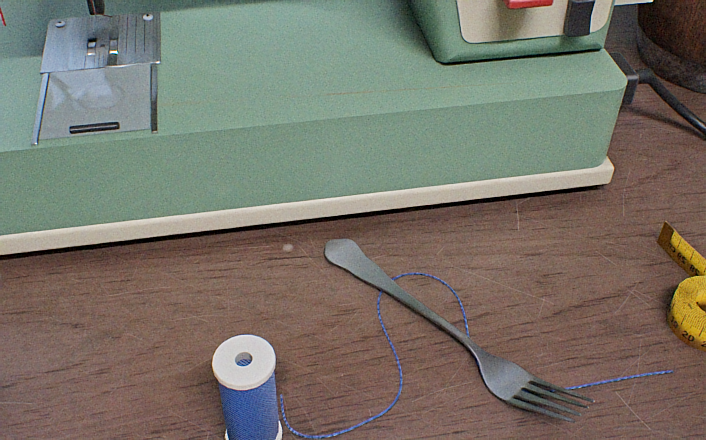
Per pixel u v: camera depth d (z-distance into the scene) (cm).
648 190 48.1
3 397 37.0
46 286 42.0
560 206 47.0
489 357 38.4
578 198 47.5
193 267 43.1
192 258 43.6
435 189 44.9
